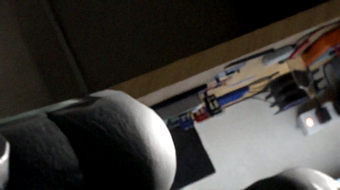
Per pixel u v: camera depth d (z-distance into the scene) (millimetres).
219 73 1546
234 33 2168
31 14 2047
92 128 83
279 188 94
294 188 93
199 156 1890
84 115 85
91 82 2033
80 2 2088
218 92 1782
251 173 2064
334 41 1663
